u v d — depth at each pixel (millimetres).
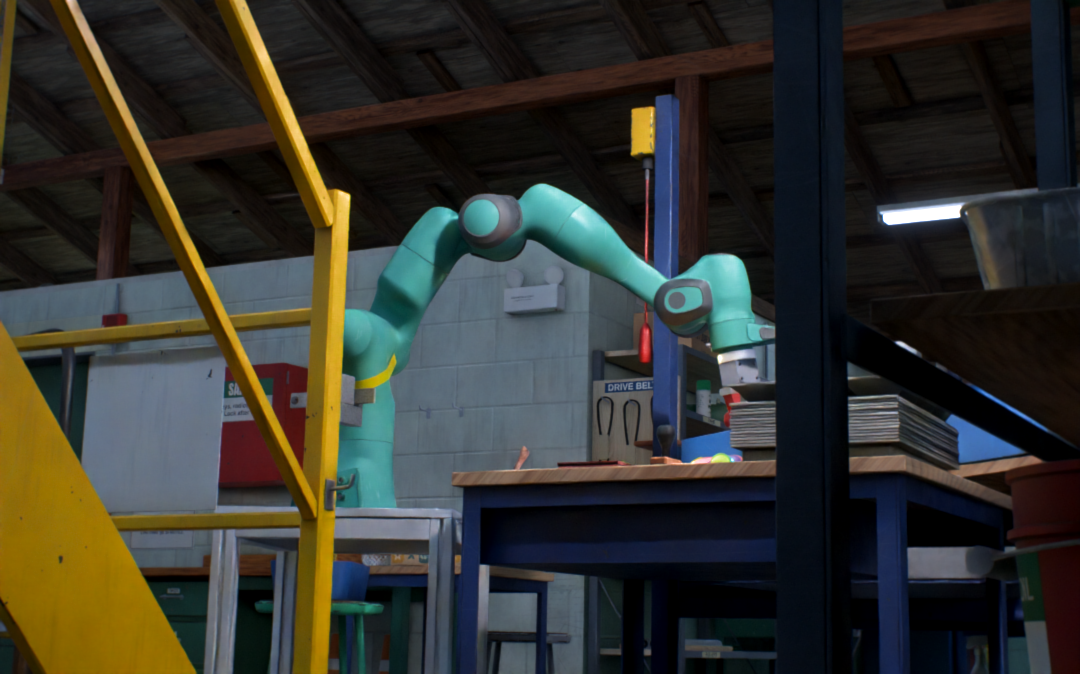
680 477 2543
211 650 2826
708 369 7582
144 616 2100
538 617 5017
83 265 12923
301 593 2424
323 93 10215
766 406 2526
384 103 9724
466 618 2695
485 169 10593
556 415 7283
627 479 2586
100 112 10867
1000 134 9012
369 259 7937
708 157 9699
